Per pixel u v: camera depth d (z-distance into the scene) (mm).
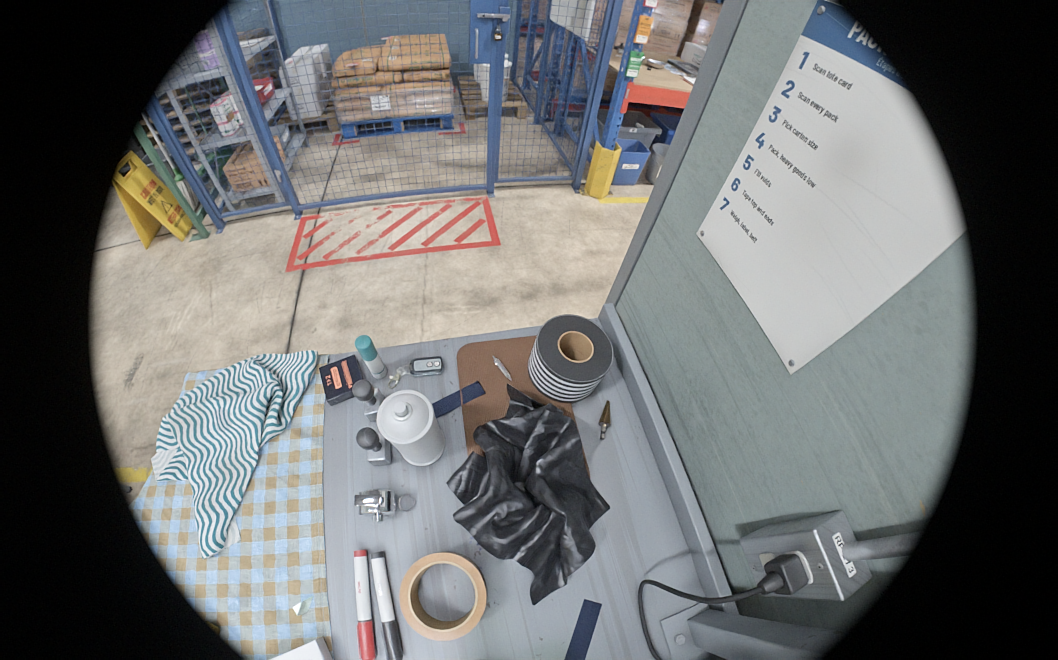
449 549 401
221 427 423
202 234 1828
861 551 204
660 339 539
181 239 1809
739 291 360
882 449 213
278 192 1895
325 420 479
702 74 339
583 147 2203
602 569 404
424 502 433
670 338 512
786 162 270
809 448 286
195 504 358
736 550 391
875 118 183
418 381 537
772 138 278
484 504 389
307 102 2554
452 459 472
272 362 518
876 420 219
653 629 360
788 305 298
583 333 530
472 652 331
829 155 228
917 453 185
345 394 488
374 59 2339
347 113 2537
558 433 478
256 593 325
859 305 227
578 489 449
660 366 548
